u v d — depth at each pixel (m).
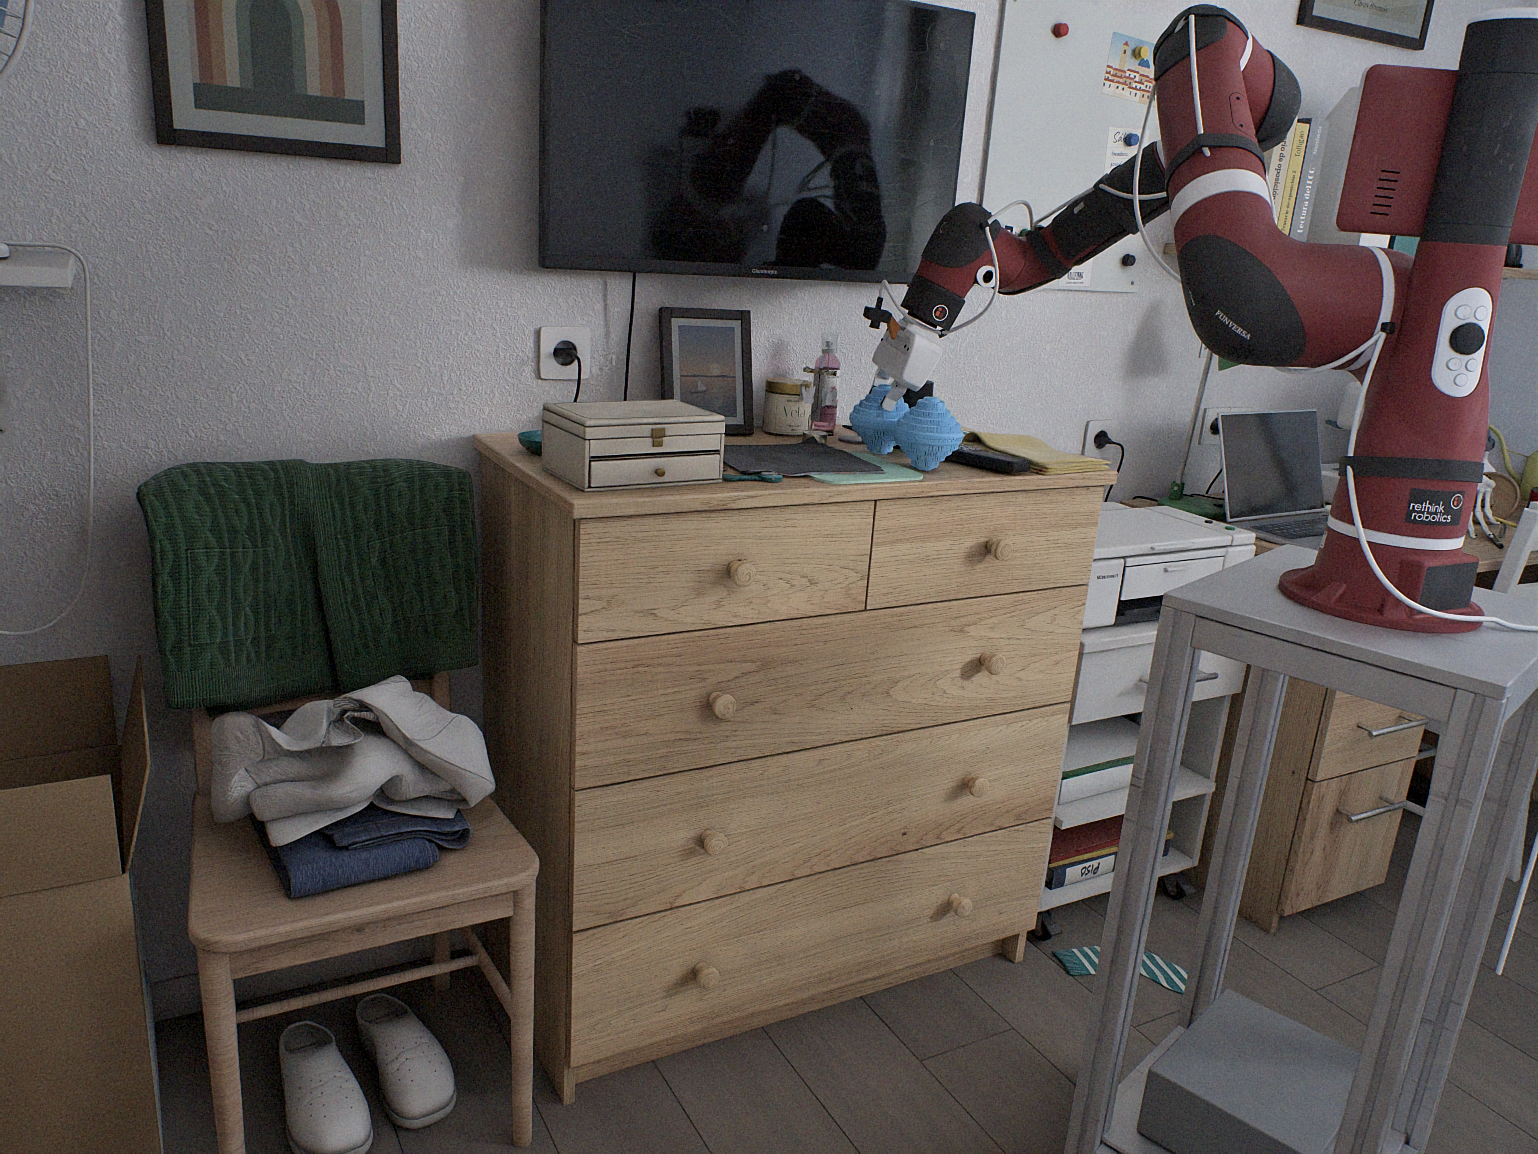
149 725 1.679
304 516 1.579
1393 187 1.193
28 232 1.438
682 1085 1.754
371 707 1.425
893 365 1.742
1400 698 1.146
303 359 1.633
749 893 1.723
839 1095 1.756
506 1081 1.737
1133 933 1.401
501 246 1.719
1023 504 1.757
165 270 1.520
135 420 1.555
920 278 1.720
